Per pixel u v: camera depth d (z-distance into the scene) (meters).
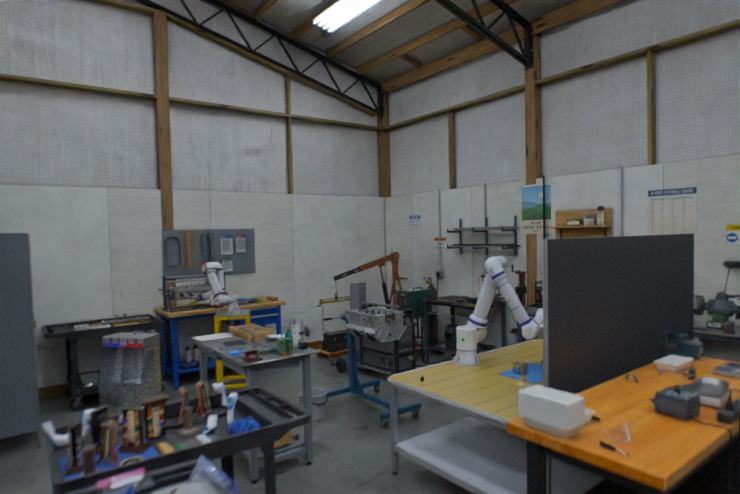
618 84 5.087
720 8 4.306
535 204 5.815
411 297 6.646
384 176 8.133
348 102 7.723
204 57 6.418
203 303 6.331
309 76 7.377
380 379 5.825
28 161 5.279
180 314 5.536
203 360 4.217
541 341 4.507
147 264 5.929
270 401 2.748
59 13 5.425
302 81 7.247
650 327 3.122
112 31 5.756
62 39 5.447
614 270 2.815
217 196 6.437
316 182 7.471
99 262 5.612
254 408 2.556
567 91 5.554
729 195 4.228
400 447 3.420
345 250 7.689
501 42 5.441
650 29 4.807
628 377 2.549
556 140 5.693
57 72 5.424
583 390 2.633
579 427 1.874
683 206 4.527
